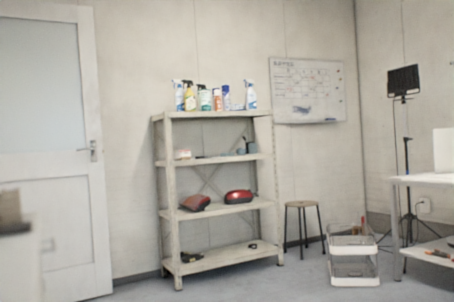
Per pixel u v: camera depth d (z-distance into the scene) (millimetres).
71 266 2531
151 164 2922
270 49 3427
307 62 3597
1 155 2335
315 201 3304
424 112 3266
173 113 2615
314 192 3635
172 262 2821
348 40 3854
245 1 3315
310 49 3633
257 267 3007
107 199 2772
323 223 3681
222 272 2943
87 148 2516
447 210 3138
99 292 2602
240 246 3139
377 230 3819
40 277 1020
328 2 3740
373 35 3701
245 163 3297
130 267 2842
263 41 3394
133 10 2873
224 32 3219
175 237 2607
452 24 2998
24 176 2393
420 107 3297
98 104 2615
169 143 2596
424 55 3231
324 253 3226
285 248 3337
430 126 3225
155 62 2945
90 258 2590
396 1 3442
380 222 3777
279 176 3456
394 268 2542
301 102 3560
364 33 3800
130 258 2842
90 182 2583
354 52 3889
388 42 3550
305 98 3582
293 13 3547
